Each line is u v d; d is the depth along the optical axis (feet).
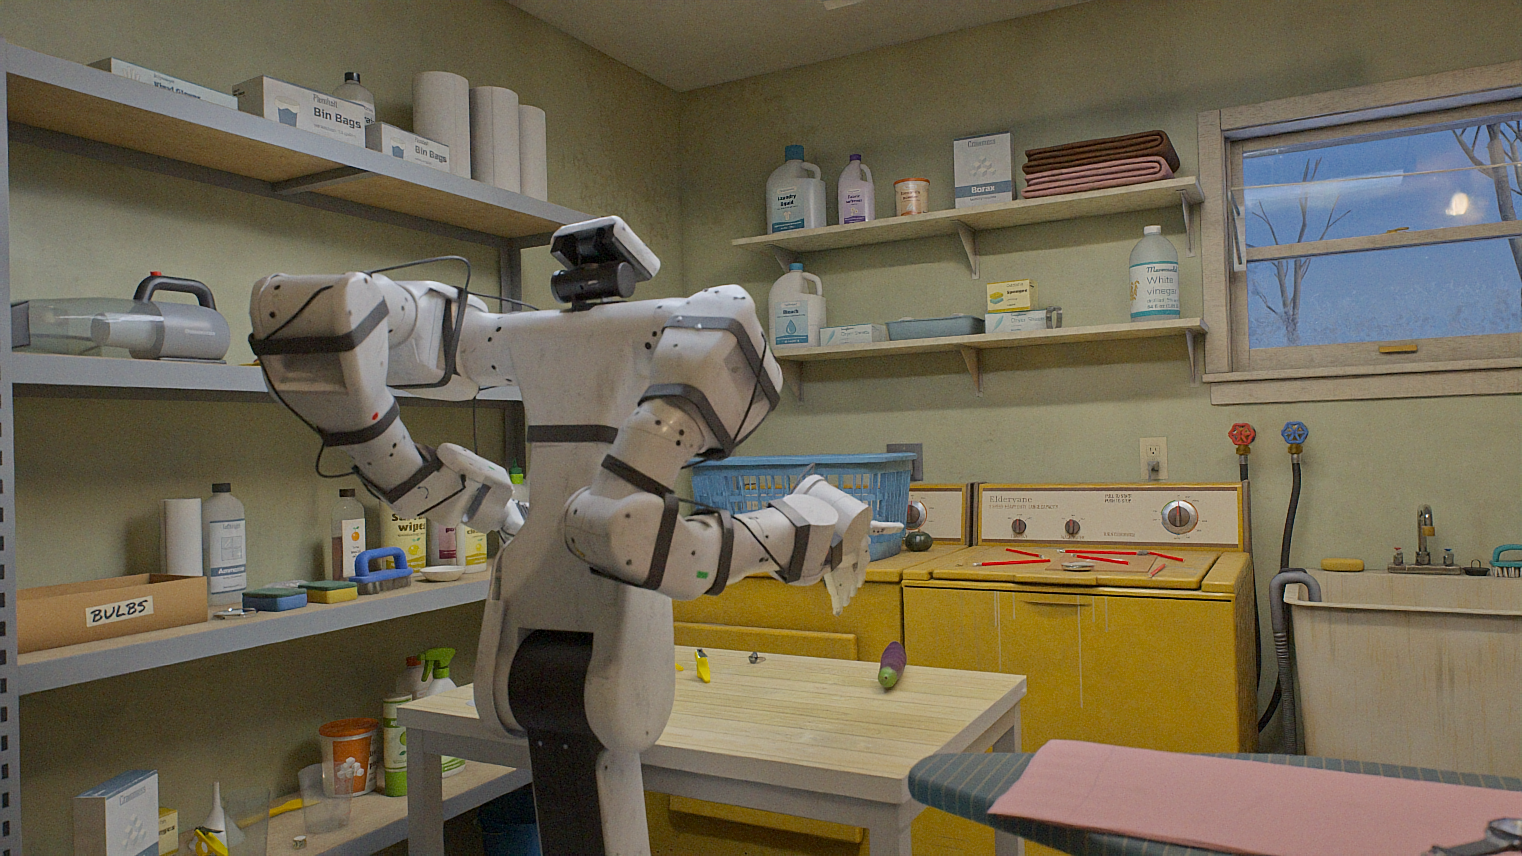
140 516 6.153
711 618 8.458
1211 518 8.300
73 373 4.781
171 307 5.425
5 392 4.523
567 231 4.614
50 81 4.730
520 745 5.326
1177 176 9.097
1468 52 8.073
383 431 4.107
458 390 4.616
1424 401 8.222
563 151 9.763
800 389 10.870
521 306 8.943
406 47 8.089
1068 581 6.998
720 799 4.736
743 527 4.042
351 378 3.813
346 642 7.427
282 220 7.065
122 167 6.120
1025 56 9.736
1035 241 9.697
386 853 7.687
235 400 6.659
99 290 5.983
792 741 4.844
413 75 8.144
